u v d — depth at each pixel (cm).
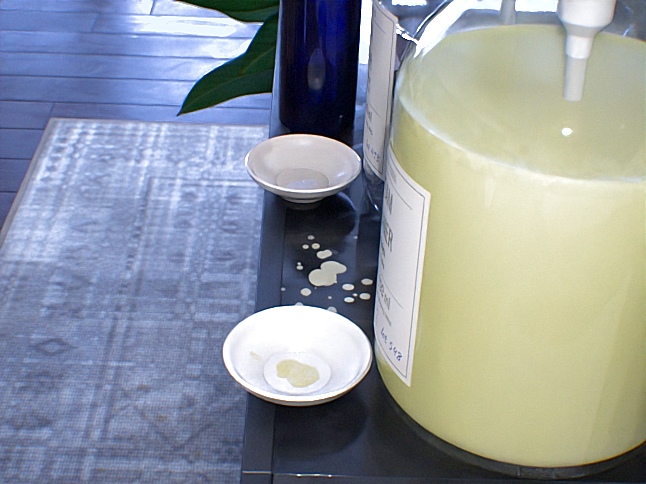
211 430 159.5
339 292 68.1
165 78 255.7
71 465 152.7
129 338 176.1
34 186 213.2
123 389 166.0
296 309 63.0
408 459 56.4
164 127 234.9
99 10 287.8
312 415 58.9
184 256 195.6
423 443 57.4
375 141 72.1
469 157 46.9
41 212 205.6
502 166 46.1
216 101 170.5
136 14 286.5
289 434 57.6
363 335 61.1
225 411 163.0
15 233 199.5
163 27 280.0
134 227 202.7
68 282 187.8
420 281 52.0
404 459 56.4
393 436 57.8
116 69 258.7
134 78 255.1
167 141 229.9
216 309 183.2
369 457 56.4
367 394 60.4
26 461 152.9
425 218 50.2
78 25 279.2
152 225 203.4
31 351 172.5
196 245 198.5
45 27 277.5
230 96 169.7
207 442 157.4
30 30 275.6
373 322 65.7
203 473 152.4
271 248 71.7
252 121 239.7
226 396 165.7
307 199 76.1
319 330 62.7
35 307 181.8
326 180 77.9
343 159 78.7
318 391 59.0
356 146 83.5
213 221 205.3
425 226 50.4
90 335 176.3
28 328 177.2
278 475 55.1
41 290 185.7
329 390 58.7
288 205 76.2
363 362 59.7
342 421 58.6
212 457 155.0
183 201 210.7
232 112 242.8
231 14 182.9
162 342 175.6
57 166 219.8
